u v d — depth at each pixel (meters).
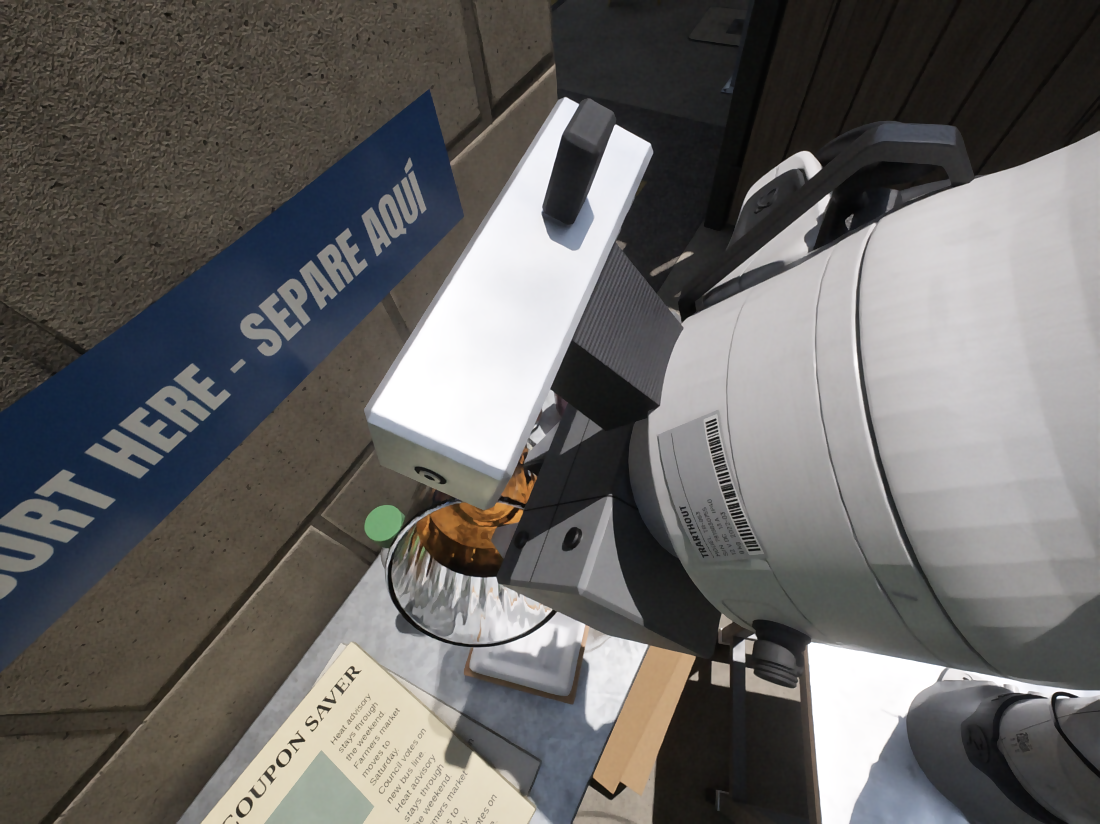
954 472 0.061
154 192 0.277
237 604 0.458
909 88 1.430
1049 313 0.057
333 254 0.388
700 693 1.271
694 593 0.141
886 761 0.642
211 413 0.352
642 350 0.103
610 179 0.104
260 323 0.357
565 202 0.091
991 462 0.059
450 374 0.078
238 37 0.284
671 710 1.046
